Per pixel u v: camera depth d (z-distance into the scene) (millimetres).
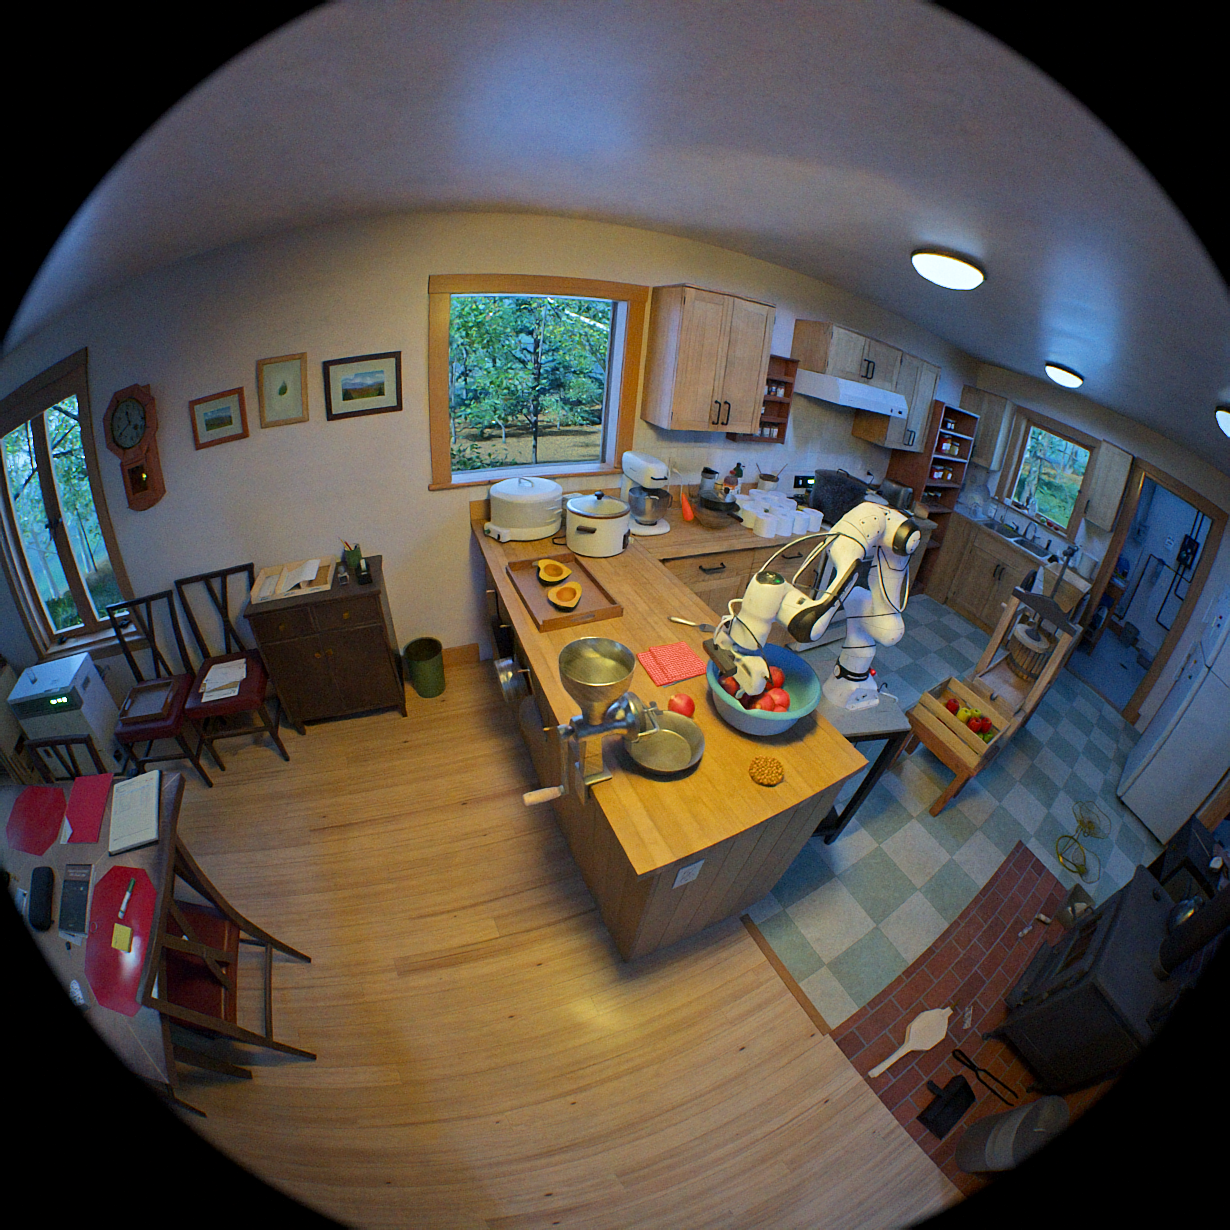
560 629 1527
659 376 2120
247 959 994
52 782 646
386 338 1631
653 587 1817
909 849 1763
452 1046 984
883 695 1549
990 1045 828
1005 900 1425
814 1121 764
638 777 1046
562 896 1573
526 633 1491
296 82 260
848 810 1682
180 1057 347
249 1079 567
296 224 1096
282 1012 876
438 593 2402
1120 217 282
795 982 1272
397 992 1110
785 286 2255
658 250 1891
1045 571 2009
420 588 2338
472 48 338
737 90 498
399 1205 355
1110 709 2604
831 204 1044
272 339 1372
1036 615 2132
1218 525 1420
